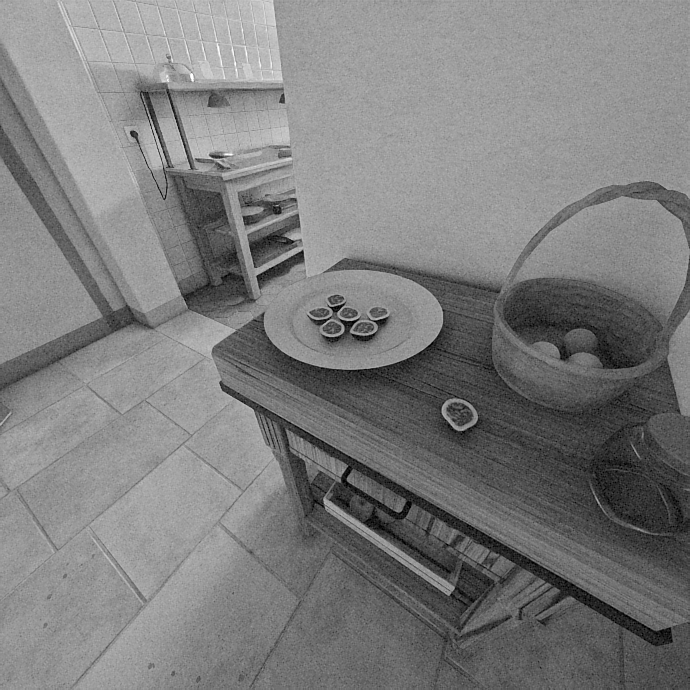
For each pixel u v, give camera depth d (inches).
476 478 13.49
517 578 17.77
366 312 22.09
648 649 32.91
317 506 39.28
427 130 23.14
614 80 16.96
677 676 31.34
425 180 25.14
